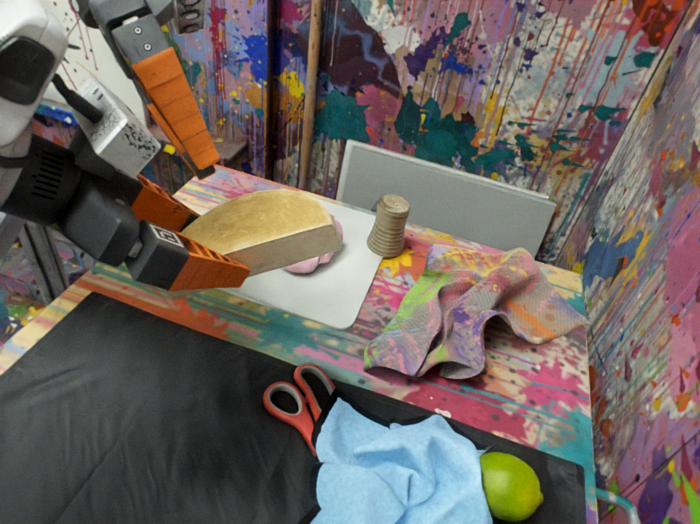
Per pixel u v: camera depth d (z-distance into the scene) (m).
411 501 0.455
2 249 0.786
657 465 0.542
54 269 0.977
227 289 0.629
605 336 0.798
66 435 0.465
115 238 0.278
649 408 0.595
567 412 0.567
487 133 1.122
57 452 0.452
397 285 0.686
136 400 0.502
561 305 0.701
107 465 0.450
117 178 0.351
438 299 0.623
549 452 0.525
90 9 0.323
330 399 0.518
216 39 1.134
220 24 1.110
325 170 1.311
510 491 0.432
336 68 1.136
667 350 0.595
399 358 0.551
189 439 0.479
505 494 0.432
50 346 0.534
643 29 0.916
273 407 0.506
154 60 0.302
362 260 0.708
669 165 0.754
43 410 0.480
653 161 0.823
